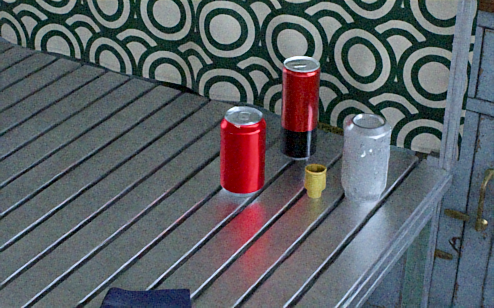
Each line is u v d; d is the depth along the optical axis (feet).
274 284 4.380
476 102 6.107
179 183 5.104
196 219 4.808
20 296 4.266
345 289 4.357
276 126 5.628
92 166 5.215
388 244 4.664
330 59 5.475
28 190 5.001
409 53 5.183
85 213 4.833
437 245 6.687
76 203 4.907
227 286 4.361
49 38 6.401
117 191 5.010
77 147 5.383
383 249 4.624
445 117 5.111
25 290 4.303
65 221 4.770
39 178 5.102
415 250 5.450
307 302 4.275
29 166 5.211
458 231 6.559
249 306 4.245
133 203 4.918
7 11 6.479
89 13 6.165
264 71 5.707
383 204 5.027
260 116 4.869
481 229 6.390
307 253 4.584
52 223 4.753
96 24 6.167
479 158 6.258
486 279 6.590
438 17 5.025
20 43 6.520
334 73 5.499
